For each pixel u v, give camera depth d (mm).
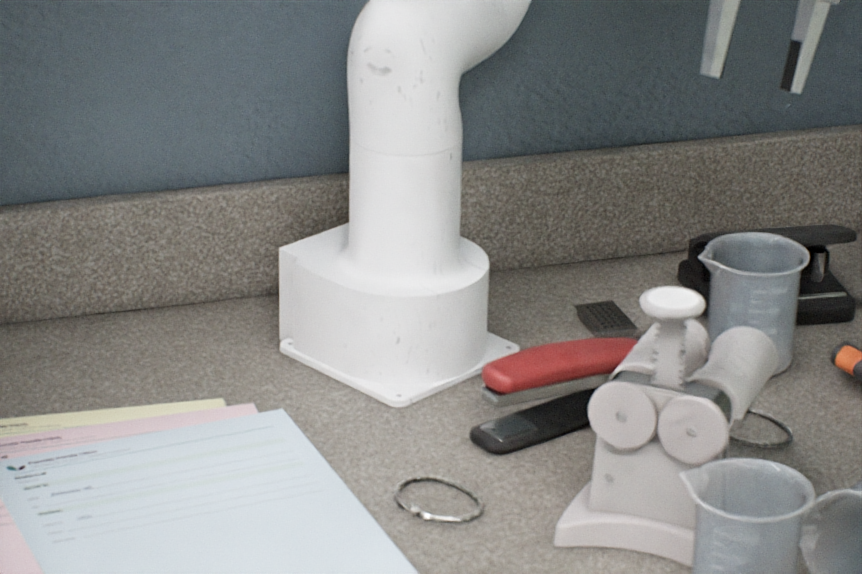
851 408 1815
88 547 1611
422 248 1803
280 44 1904
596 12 1971
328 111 1938
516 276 2009
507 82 1973
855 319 1950
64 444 1736
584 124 2008
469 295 1817
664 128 2031
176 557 1602
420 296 1793
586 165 2001
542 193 2000
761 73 2037
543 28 1963
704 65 1574
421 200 1787
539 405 1792
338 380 1838
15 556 1601
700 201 2046
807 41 1590
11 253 1888
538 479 1711
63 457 1717
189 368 1850
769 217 2071
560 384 1761
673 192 2035
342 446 1747
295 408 1797
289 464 1715
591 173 2005
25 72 1854
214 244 1934
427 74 1746
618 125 2018
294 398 1811
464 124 1977
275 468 1709
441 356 1820
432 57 1744
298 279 1842
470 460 1733
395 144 1768
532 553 1623
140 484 1686
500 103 1979
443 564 1608
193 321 1922
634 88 2008
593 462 1734
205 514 1652
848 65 2057
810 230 1926
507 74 1970
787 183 2063
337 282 1811
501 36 1824
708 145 2029
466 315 1821
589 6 1967
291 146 1941
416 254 1804
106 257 1912
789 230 1930
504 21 1819
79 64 1864
